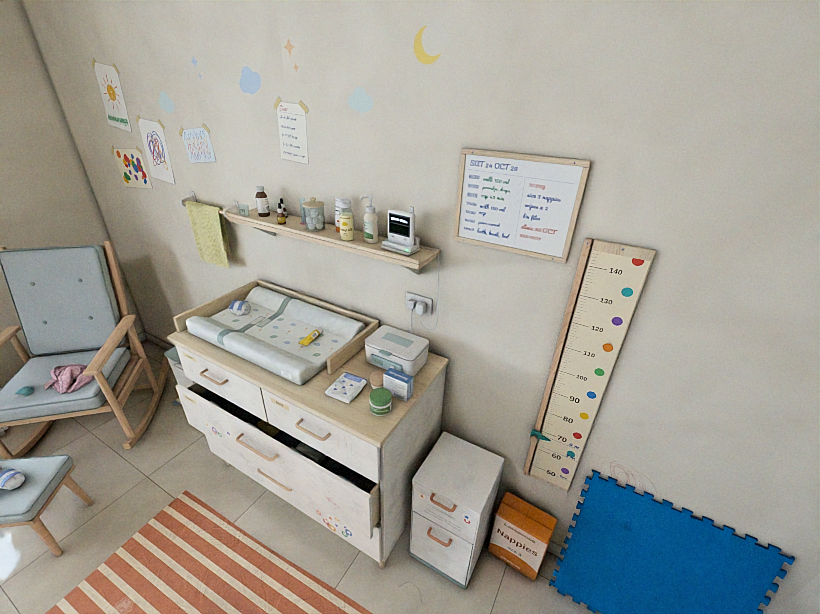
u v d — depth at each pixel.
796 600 1.281
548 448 1.517
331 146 1.454
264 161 1.661
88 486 1.994
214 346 1.613
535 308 1.312
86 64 2.010
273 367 1.448
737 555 1.287
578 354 1.286
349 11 1.207
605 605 1.541
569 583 1.598
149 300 2.827
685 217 0.995
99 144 2.274
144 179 2.186
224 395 1.653
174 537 1.780
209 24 1.502
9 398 1.899
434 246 1.411
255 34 1.416
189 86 1.699
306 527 1.842
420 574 1.678
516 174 1.152
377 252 1.338
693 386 1.160
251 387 1.497
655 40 0.884
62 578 1.624
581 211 1.113
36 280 2.081
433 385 1.526
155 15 1.624
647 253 1.059
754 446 1.144
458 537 1.495
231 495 1.973
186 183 2.006
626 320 1.162
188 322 1.652
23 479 1.621
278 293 1.891
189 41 1.590
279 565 1.689
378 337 1.519
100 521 1.838
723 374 1.105
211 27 1.503
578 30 0.946
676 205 0.994
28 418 1.897
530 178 1.136
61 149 2.371
